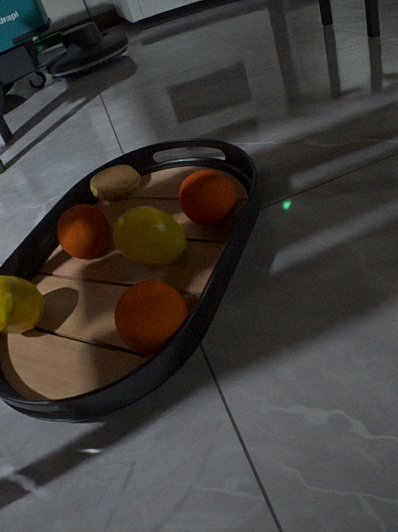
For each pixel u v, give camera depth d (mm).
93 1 2336
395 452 310
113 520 326
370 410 345
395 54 948
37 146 1064
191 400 402
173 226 499
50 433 409
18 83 1894
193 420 385
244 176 635
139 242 476
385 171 593
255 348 429
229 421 375
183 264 526
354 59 973
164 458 362
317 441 338
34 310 481
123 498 340
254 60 1132
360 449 322
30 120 1285
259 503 311
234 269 488
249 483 326
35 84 1603
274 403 377
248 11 1740
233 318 466
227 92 982
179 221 596
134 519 323
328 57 1021
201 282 494
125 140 917
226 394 398
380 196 554
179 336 389
